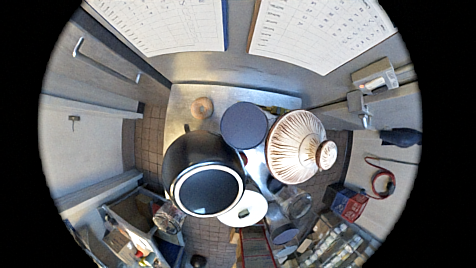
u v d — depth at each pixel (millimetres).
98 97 506
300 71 247
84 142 407
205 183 183
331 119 556
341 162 1269
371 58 65
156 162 1256
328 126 915
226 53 232
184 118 420
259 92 425
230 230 1224
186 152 193
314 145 182
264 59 236
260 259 559
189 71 334
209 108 395
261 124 227
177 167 172
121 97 830
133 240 359
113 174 784
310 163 188
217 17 118
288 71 265
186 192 171
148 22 101
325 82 254
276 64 246
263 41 165
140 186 1082
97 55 131
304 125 218
